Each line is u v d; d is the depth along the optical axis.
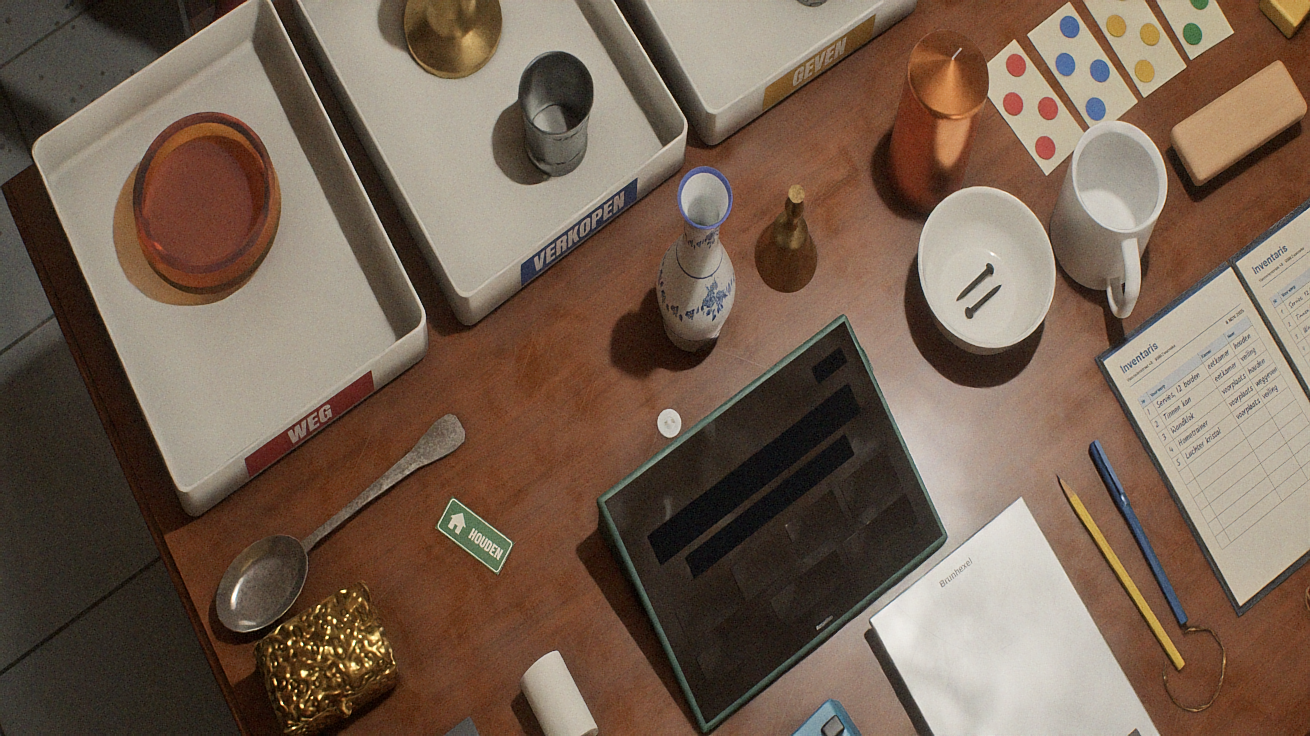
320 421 1.715
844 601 1.689
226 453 1.720
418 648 1.675
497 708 1.662
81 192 1.794
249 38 1.845
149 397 1.734
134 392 1.685
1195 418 1.761
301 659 1.605
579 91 1.801
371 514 1.711
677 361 1.767
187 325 1.757
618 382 1.759
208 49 1.819
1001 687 1.664
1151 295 1.806
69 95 2.712
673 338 1.765
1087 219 1.730
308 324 1.762
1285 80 1.842
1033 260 1.782
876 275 1.801
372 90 1.838
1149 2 1.905
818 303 1.790
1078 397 1.771
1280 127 1.830
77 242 1.778
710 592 1.668
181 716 2.444
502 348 1.765
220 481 1.679
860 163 1.837
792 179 1.829
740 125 1.833
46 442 2.550
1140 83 1.875
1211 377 1.774
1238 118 1.827
